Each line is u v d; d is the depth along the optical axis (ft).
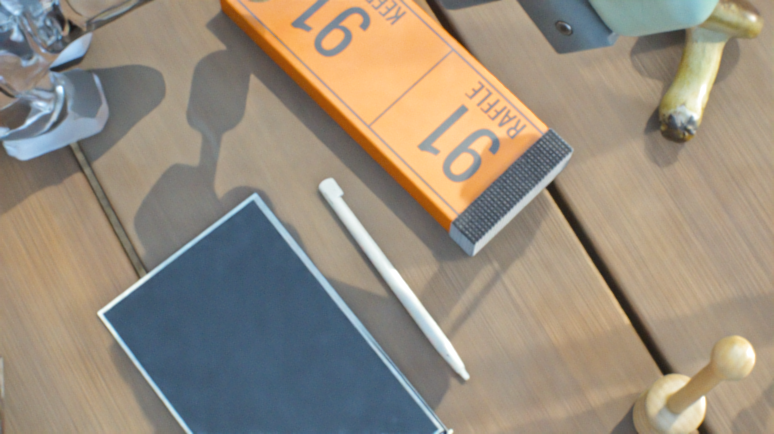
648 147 1.636
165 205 1.613
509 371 1.560
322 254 1.597
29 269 1.590
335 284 1.587
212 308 1.572
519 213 1.612
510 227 1.607
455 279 1.590
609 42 1.050
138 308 1.571
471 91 1.599
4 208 1.610
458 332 1.572
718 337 1.571
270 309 1.572
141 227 1.605
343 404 1.542
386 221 1.609
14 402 1.545
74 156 1.635
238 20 1.652
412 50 1.613
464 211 1.556
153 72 1.660
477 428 1.541
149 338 1.562
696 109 1.592
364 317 1.576
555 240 1.603
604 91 1.656
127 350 1.557
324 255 1.597
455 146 1.580
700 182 1.624
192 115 1.644
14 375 1.554
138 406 1.545
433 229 1.606
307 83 1.613
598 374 1.559
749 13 1.582
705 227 1.609
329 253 1.597
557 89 1.656
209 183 1.620
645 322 1.577
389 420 1.537
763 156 1.634
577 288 1.587
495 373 1.559
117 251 1.597
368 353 1.559
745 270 1.594
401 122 1.587
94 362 1.559
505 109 1.593
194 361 1.554
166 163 1.627
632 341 1.570
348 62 1.608
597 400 1.550
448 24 1.692
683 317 1.578
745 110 1.651
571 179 1.624
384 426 1.535
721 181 1.625
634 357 1.564
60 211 1.610
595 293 1.586
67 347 1.564
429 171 1.571
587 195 1.619
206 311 1.571
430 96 1.597
